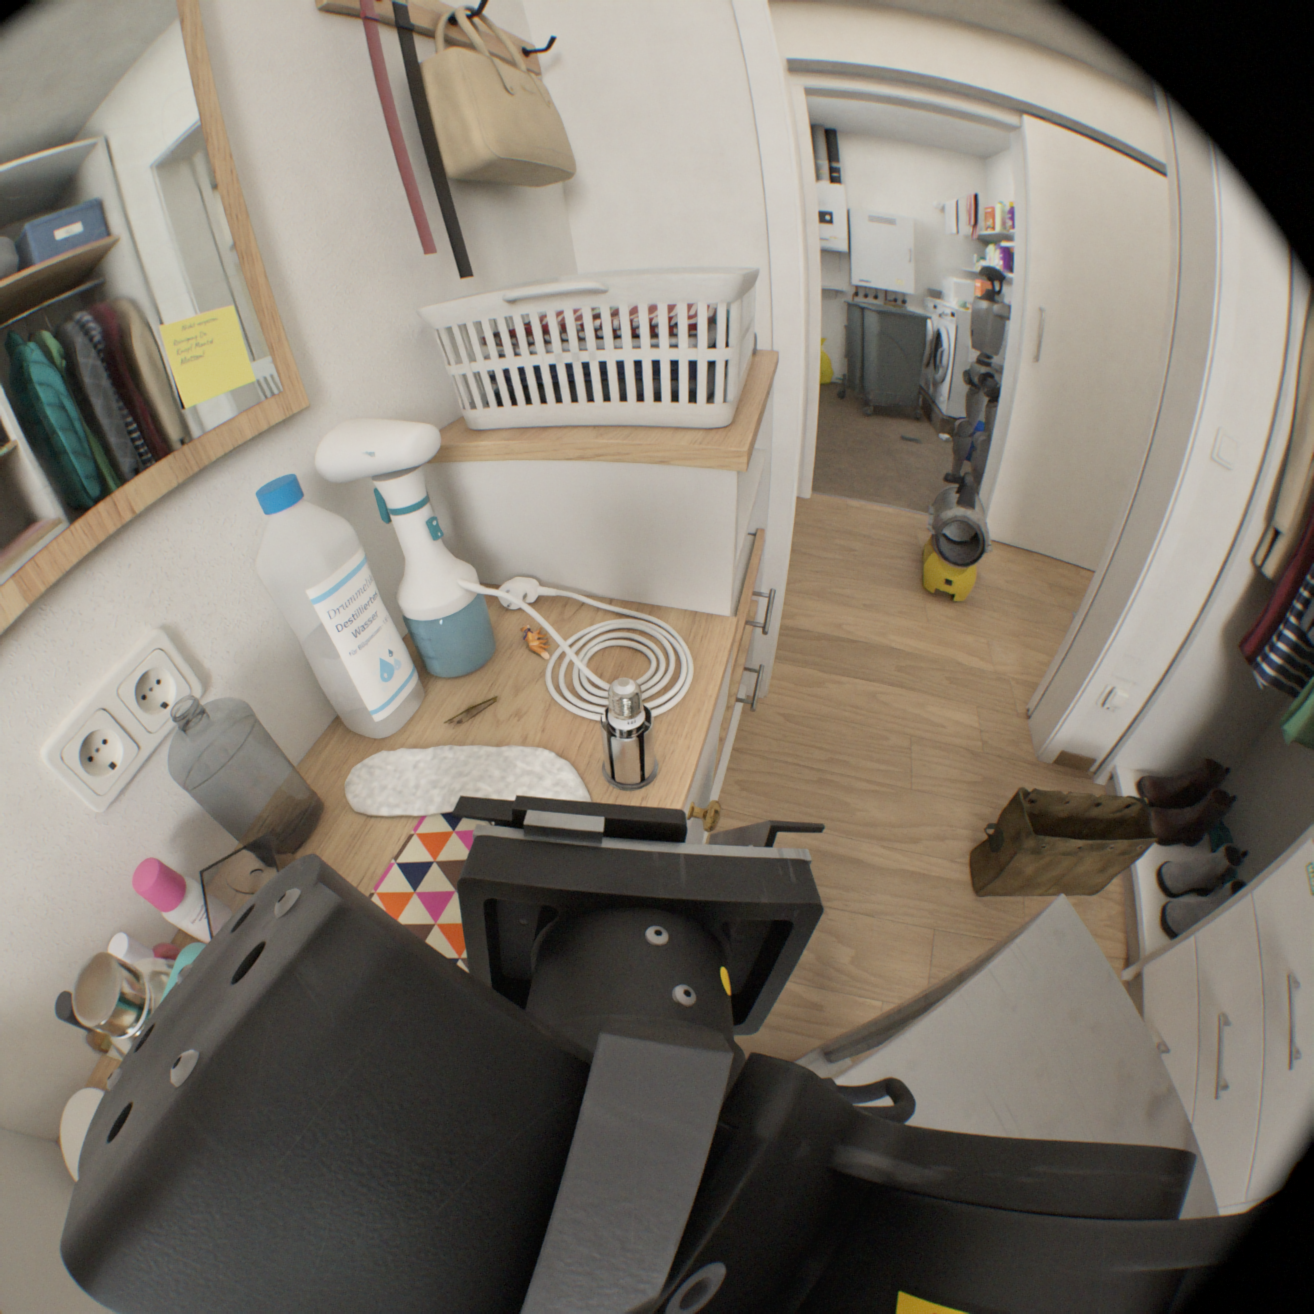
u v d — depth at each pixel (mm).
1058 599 1562
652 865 141
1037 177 631
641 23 361
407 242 471
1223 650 553
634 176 647
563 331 485
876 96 764
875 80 691
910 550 1905
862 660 1527
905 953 922
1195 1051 310
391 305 493
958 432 2098
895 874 1053
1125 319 808
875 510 2162
